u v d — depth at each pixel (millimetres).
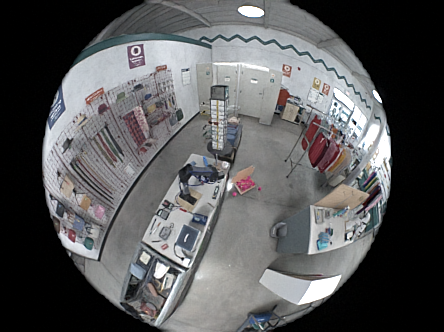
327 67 1557
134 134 1642
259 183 2161
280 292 400
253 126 3651
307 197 1846
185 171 756
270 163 2518
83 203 653
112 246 1029
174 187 1112
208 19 1583
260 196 1968
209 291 841
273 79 2501
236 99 3503
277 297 562
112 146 1247
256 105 3414
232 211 1797
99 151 1082
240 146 2917
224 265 1179
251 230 1555
